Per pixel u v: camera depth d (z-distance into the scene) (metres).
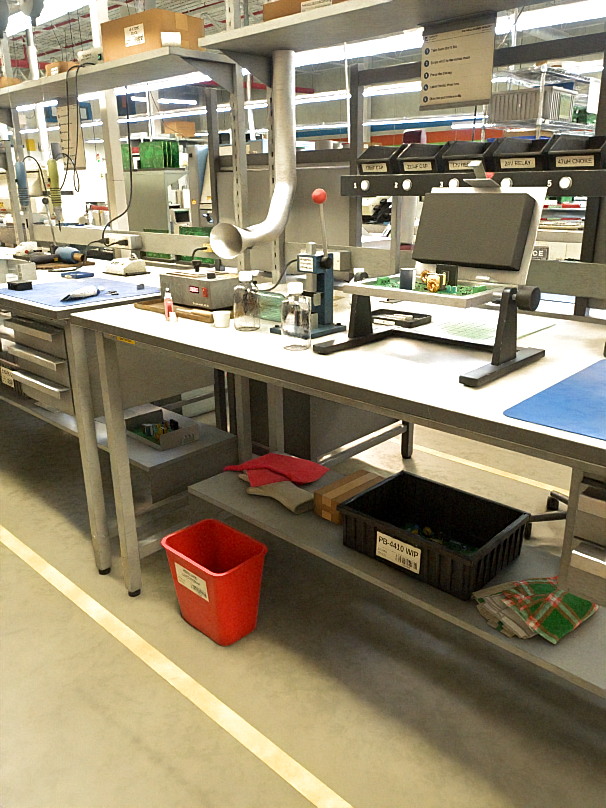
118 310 1.794
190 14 14.929
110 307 1.931
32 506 2.626
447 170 1.488
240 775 1.418
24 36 17.951
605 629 1.407
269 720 1.563
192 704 1.614
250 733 1.526
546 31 10.968
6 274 2.556
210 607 1.774
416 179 1.502
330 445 2.654
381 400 1.073
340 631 1.869
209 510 2.192
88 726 1.553
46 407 2.859
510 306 1.126
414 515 1.888
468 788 1.381
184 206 8.193
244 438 2.497
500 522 1.709
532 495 2.658
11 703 1.625
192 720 1.566
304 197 2.180
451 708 1.591
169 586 2.090
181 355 1.533
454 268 1.249
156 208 3.264
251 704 1.611
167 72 2.251
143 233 2.737
